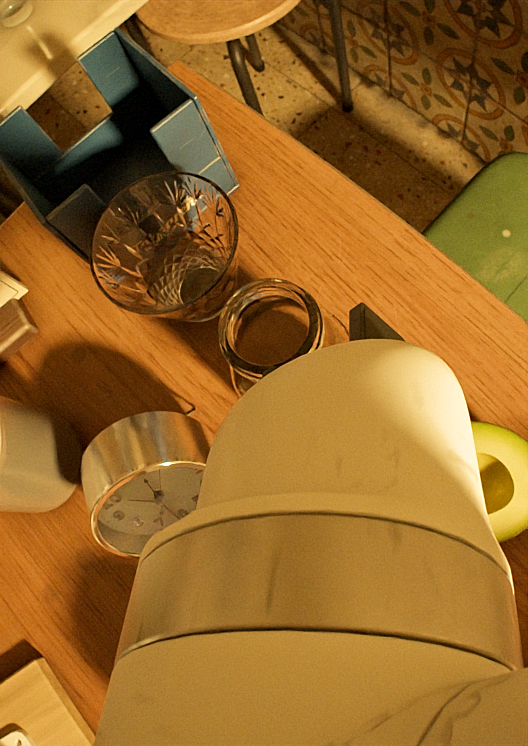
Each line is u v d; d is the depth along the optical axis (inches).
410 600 3.37
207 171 15.11
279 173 16.57
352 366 5.18
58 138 54.96
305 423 4.89
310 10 47.77
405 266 15.34
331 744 2.65
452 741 2.19
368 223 15.78
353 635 3.16
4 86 19.67
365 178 48.38
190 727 2.92
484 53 36.10
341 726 2.75
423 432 4.59
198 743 2.84
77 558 15.02
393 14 39.93
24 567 15.20
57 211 12.63
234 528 3.82
